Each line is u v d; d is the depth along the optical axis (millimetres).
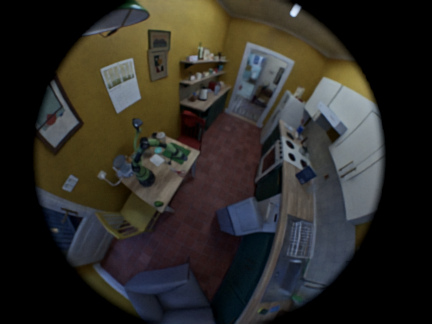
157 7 257
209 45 1249
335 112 626
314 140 1234
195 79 1360
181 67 1099
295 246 581
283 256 535
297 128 1650
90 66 255
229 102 2896
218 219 1436
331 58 633
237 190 1804
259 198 1442
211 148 2256
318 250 448
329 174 776
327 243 405
